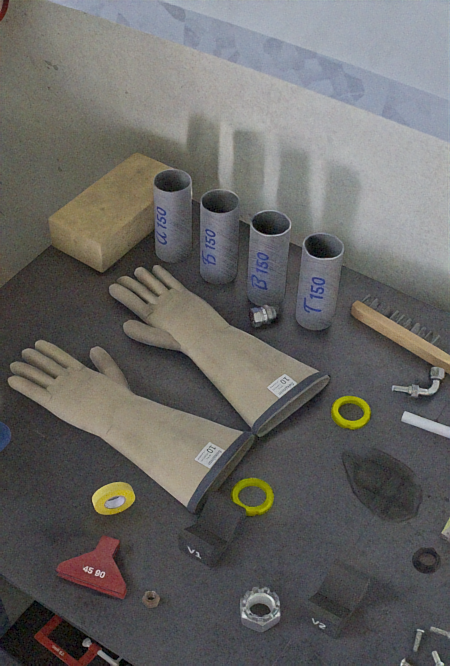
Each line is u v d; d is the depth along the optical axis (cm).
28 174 205.6
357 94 59.6
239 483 126.5
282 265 145.6
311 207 164.0
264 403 133.2
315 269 138.6
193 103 164.3
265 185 167.0
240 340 141.8
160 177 150.9
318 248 143.1
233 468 129.2
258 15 61.0
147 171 164.2
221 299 151.8
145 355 143.2
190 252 158.7
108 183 161.7
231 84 156.6
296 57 60.5
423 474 129.1
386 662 109.6
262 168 164.8
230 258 151.0
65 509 123.8
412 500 126.0
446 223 149.2
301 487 127.3
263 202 169.9
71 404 132.5
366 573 118.3
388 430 134.4
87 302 150.6
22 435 132.1
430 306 151.9
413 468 129.8
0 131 201.6
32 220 215.9
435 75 56.4
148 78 166.6
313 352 144.4
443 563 119.3
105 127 181.4
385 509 125.0
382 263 162.6
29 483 126.5
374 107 59.5
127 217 155.5
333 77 59.9
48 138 193.6
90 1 67.6
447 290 157.9
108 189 160.5
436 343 144.6
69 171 196.5
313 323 146.6
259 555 119.9
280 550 120.5
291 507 125.1
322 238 141.6
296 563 119.2
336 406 136.1
